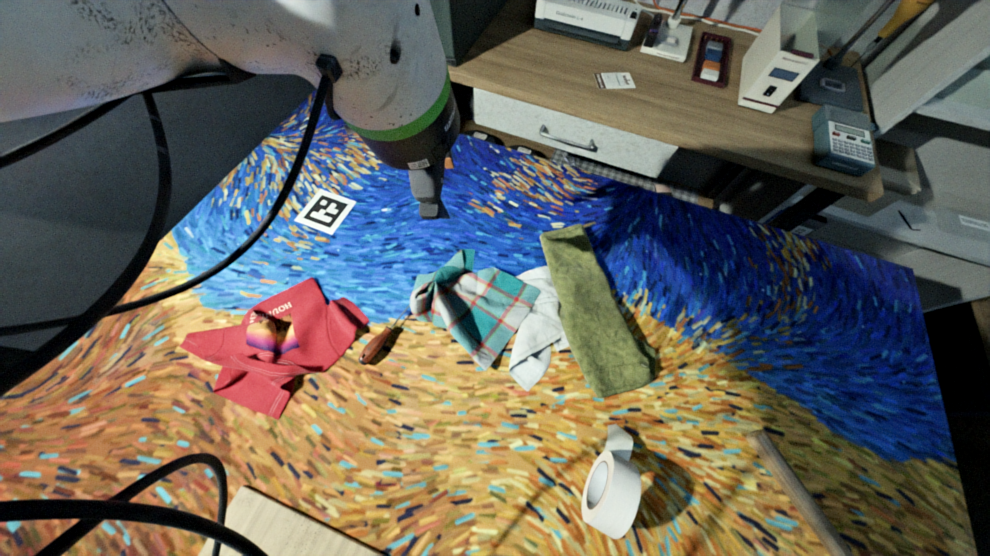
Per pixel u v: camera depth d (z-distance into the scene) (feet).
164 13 0.539
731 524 1.501
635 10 2.755
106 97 0.553
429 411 1.675
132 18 0.511
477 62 2.751
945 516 1.542
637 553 1.443
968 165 3.400
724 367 1.824
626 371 1.748
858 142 2.277
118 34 0.501
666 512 1.514
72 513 0.302
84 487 1.486
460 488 1.530
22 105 0.454
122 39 0.508
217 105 2.785
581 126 2.672
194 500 1.478
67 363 1.723
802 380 1.805
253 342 1.701
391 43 0.611
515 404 1.703
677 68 2.803
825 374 1.824
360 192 2.293
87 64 0.483
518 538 1.454
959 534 1.512
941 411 1.755
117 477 1.507
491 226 2.199
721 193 4.843
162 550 1.397
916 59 2.567
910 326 1.970
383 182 2.340
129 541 1.406
